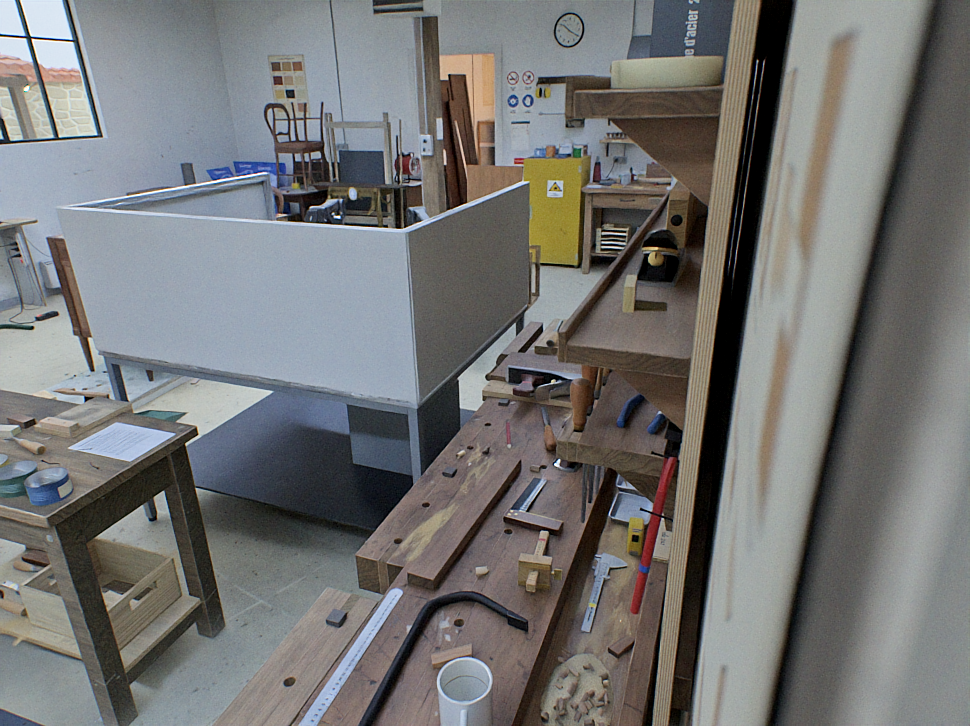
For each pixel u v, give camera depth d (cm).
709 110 52.6
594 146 676.6
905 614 6.6
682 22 82.1
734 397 56.9
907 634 6.7
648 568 83.1
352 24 720.8
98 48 646.6
